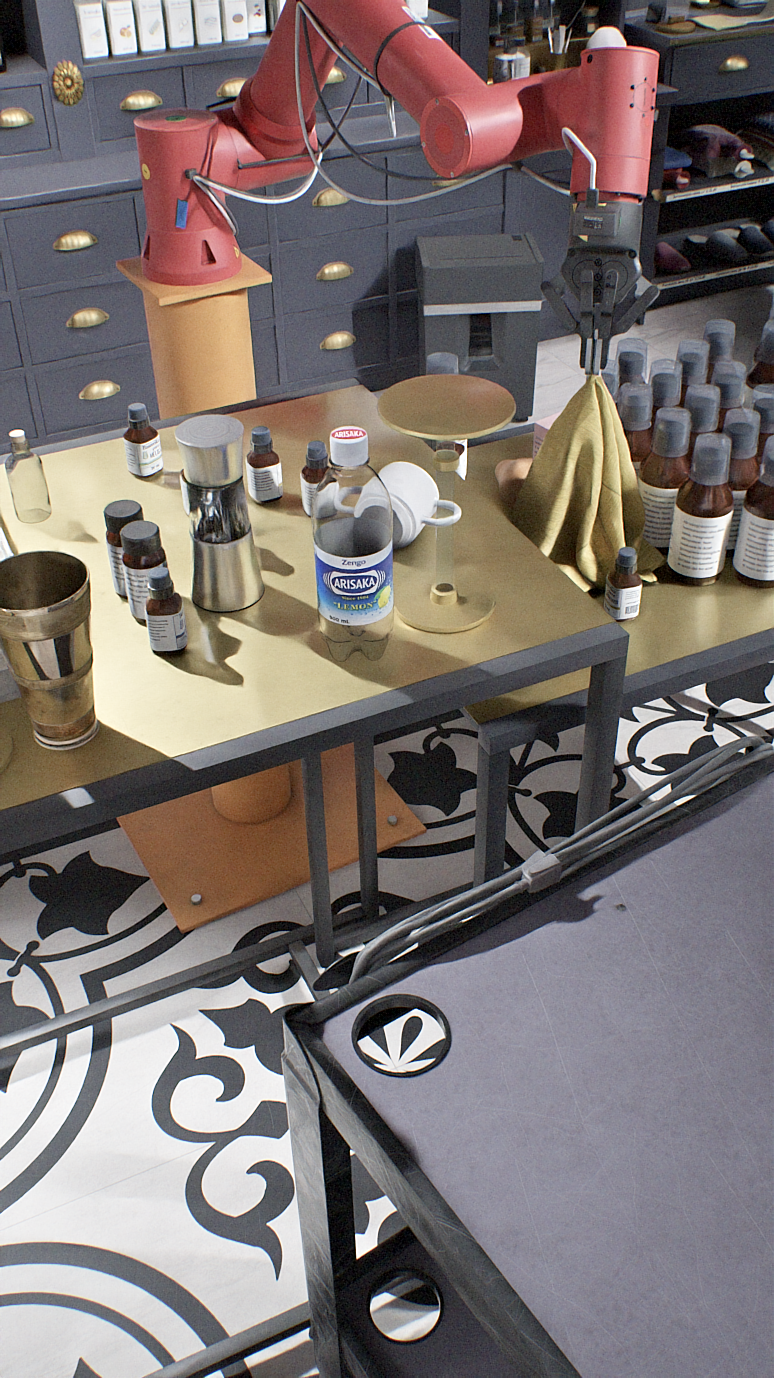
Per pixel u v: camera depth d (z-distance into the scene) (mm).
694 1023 886
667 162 4313
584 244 1326
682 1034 879
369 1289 1131
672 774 1063
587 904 974
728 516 1434
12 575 1071
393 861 2466
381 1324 1772
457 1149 813
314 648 1221
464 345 3713
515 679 1195
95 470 1504
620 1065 861
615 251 1336
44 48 3289
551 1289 741
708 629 1417
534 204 3998
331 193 3610
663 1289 740
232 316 1926
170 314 1901
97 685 1182
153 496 1453
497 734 1284
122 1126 2023
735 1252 757
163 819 2550
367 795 2112
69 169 3412
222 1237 1876
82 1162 1975
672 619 1433
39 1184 1947
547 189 3979
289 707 1152
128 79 3432
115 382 3663
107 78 3408
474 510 1416
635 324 4468
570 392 4054
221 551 1233
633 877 995
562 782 2633
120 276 3493
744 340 4346
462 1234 763
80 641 1050
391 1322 1774
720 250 4652
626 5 4265
